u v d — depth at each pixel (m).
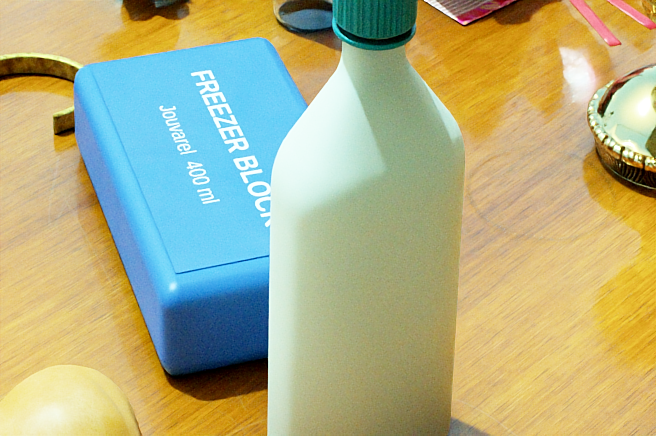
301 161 0.669
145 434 0.744
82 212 0.861
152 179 0.810
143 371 0.774
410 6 0.659
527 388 0.774
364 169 0.667
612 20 1.017
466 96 0.951
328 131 0.667
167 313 0.755
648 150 0.885
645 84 0.898
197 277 0.758
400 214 0.677
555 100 0.951
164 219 0.787
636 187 0.892
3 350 0.782
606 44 0.997
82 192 0.874
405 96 0.676
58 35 0.986
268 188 0.808
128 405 0.661
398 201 0.675
